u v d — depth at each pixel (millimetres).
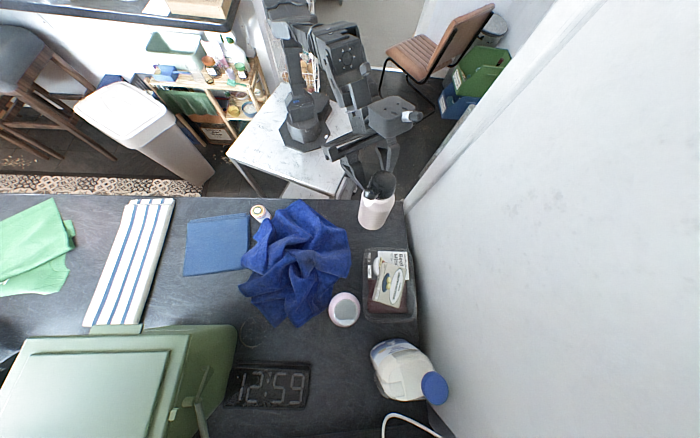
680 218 147
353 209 656
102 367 280
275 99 912
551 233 234
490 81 1752
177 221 580
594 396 194
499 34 1697
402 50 1675
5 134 1305
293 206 622
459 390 403
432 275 519
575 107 212
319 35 287
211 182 1588
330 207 649
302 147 827
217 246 560
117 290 498
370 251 560
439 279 484
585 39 204
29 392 263
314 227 603
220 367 419
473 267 366
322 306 538
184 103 1299
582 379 204
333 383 490
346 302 380
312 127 783
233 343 475
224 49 1223
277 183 1649
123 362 284
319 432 455
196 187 1557
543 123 244
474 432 359
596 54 195
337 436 445
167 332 364
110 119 1007
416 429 459
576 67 211
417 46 1720
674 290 149
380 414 479
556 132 230
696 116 141
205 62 1152
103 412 264
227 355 447
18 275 490
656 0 159
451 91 2110
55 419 257
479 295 350
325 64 279
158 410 275
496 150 316
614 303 181
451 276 434
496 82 317
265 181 1644
